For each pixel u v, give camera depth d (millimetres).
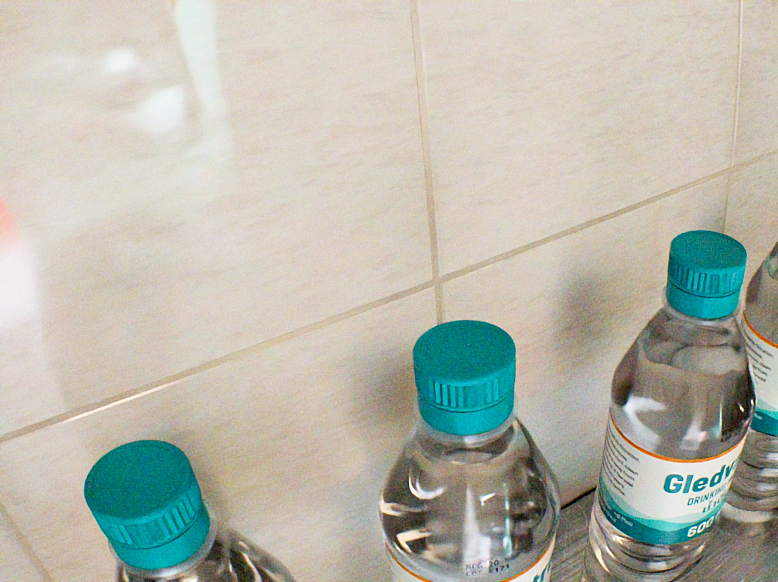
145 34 204
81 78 200
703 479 259
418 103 262
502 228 308
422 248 292
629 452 271
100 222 223
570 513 423
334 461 319
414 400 327
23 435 239
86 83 202
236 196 243
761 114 373
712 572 362
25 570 262
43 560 264
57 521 260
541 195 311
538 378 364
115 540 164
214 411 276
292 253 264
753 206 406
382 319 297
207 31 214
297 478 313
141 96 212
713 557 371
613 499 291
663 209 359
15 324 221
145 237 233
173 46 211
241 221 248
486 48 266
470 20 257
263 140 239
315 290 275
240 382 276
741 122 366
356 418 314
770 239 434
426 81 260
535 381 364
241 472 296
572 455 414
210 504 295
